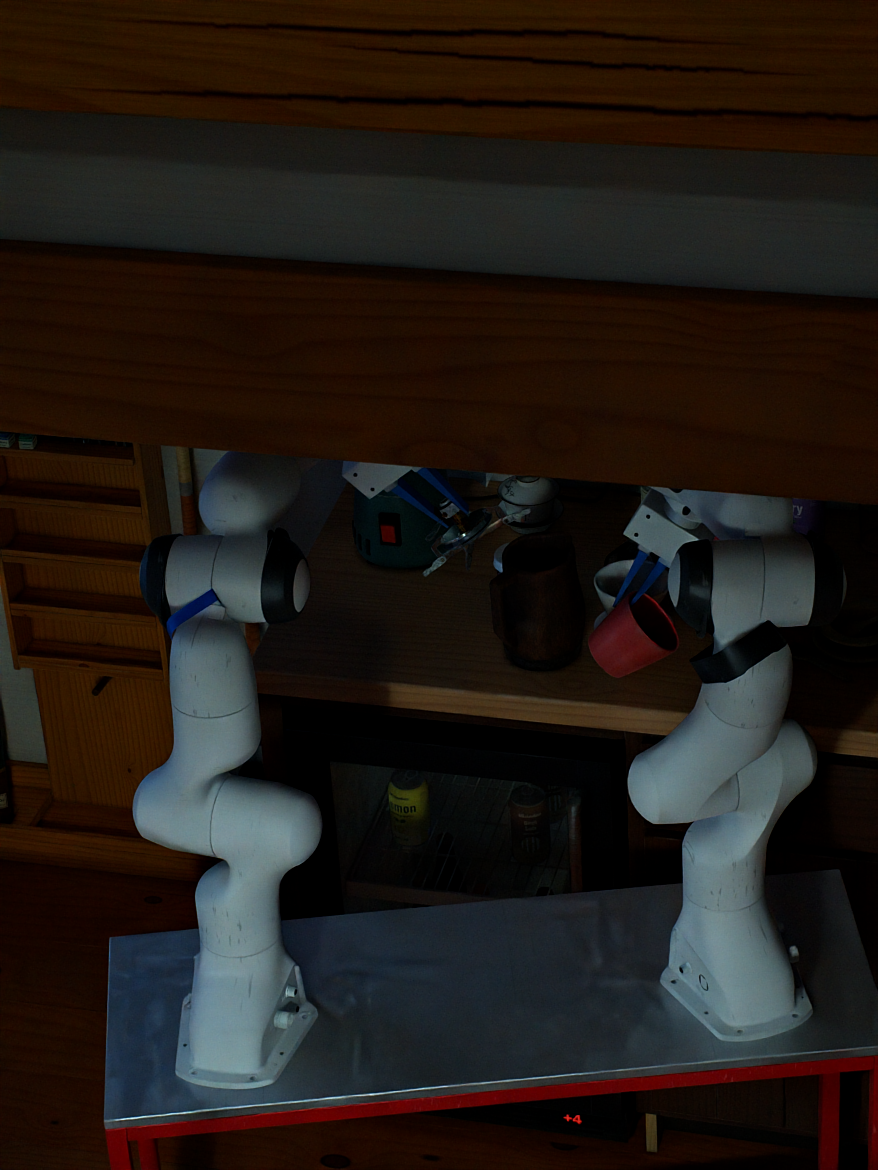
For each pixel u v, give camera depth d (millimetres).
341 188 1938
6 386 2063
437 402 1982
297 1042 3996
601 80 1752
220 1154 4886
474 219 1926
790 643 4411
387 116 1799
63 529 5109
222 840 3834
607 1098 4722
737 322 1894
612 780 4387
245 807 3823
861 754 4237
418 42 1767
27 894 5485
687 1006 4019
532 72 1760
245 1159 4873
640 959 4111
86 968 5299
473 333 1946
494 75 1767
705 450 1951
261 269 1964
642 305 1904
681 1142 4851
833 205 1858
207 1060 3949
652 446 1959
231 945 3932
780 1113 4668
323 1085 3933
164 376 2026
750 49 1718
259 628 5051
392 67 1780
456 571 4626
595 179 1888
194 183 1963
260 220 1966
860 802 4303
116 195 1983
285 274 1958
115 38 1816
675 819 3867
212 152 1947
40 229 2012
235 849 3835
